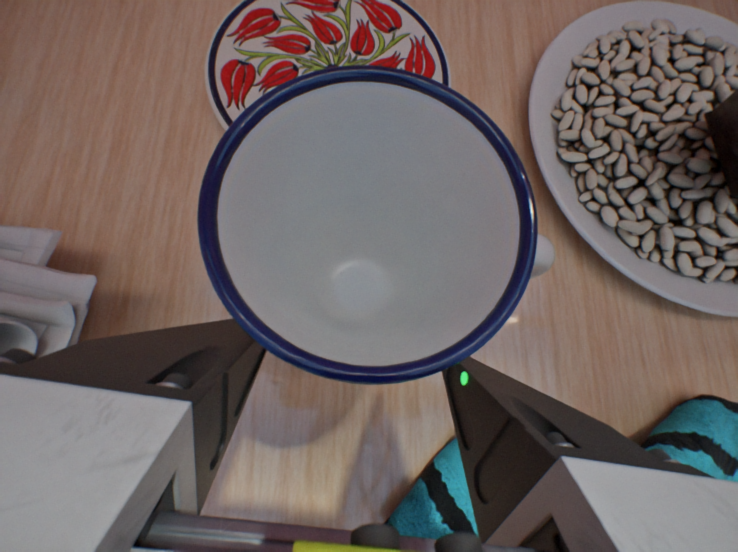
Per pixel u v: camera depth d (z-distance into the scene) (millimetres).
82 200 185
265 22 213
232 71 201
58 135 193
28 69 201
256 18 212
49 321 122
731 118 166
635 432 182
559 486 54
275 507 158
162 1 223
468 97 227
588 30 233
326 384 173
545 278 200
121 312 173
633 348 194
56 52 206
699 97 201
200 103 207
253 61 205
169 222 186
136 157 194
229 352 71
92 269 176
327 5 221
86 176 188
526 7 253
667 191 200
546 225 209
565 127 207
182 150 198
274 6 216
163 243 183
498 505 68
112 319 171
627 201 203
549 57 220
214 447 67
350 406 172
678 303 186
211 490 157
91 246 179
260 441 164
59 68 203
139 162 193
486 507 72
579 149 204
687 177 190
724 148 182
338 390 173
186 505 54
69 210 183
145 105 203
